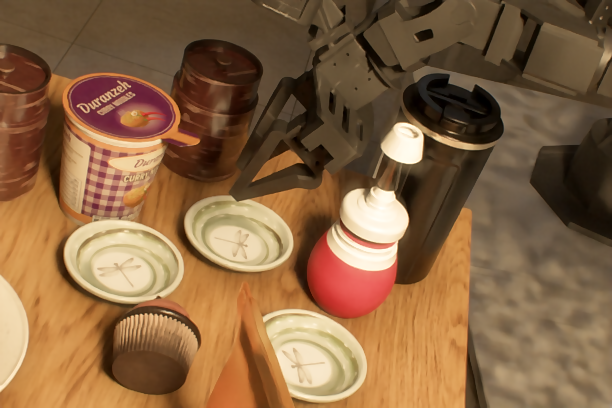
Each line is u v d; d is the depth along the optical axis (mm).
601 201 1374
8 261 910
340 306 947
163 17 3233
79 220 964
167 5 3294
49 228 955
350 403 895
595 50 752
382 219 917
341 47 809
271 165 1119
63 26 3043
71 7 3132
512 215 1348
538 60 761
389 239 918
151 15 3223
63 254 935
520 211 1360
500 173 1415
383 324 981
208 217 1008
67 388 826
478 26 784
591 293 1269
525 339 1173
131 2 3248
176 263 934
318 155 811
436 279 1052
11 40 2919
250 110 1040
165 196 1033
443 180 955
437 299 1029
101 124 908
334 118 783
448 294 1039
